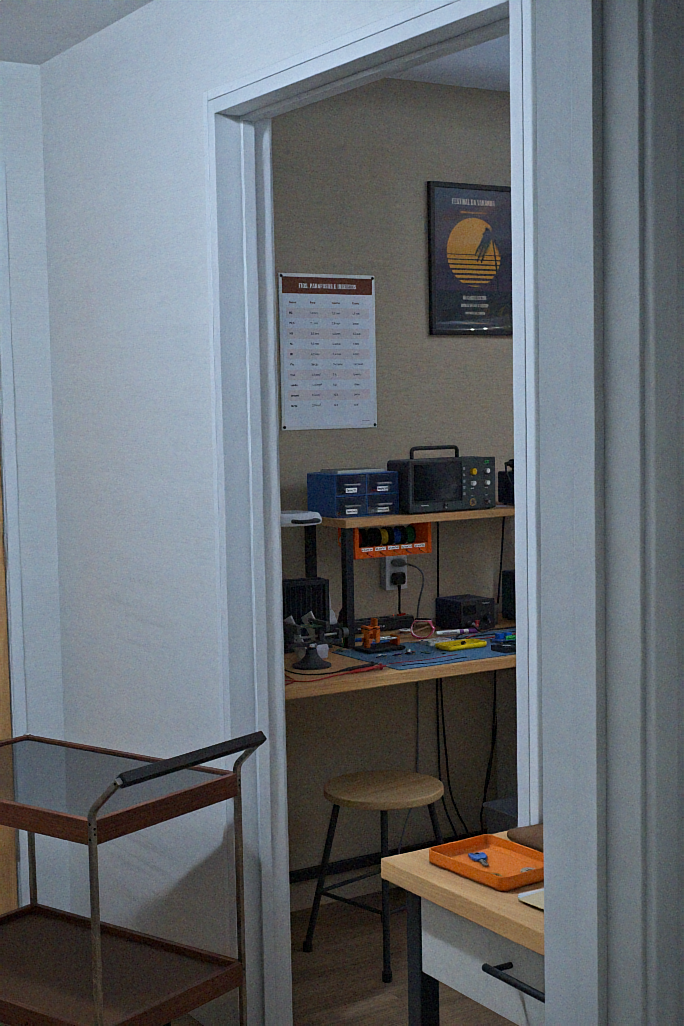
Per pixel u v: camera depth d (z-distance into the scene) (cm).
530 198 225.9
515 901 197.0
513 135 228.4
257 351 320.2
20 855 409.3
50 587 410.6
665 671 127.0
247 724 325.7
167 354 342.6
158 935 367.3
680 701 127.9
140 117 347.4
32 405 404.7
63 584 408.7
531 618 231.8
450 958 208.1
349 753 431.2
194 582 337.7
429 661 374.7
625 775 129.5
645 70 123.0
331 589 424.5
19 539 403.9
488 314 447.8
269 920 330.3
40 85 400.6
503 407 454.0
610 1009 133.0
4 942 333.2
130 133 352.8
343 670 363.6
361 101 420.3
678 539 126.6
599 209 127.3
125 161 356.2
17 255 400.0
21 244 400.4
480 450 450.3
